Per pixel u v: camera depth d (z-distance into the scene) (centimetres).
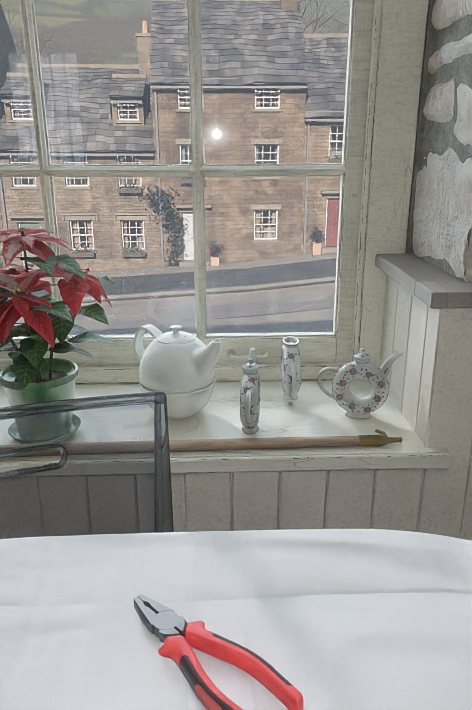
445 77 127.1
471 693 54.0
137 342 142.0
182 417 135.6
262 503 126.9
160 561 70.3
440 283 117.5
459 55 119.4
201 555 71.3
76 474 119.8
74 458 120.3
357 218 148.1
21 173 143.2
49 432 124.8
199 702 53.0
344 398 135.6
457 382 119.7
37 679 55.4
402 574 68.3
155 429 132.2
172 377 129.3
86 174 143.9
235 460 120.1
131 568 69.3
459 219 118.4
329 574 68.3
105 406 143.8
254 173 145.0
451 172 121.3
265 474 124.7
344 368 134.3
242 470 120.8
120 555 71.4
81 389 153.7
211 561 70.3
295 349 136.7
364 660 57.2
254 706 52.7
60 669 56.4
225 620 61.9
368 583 66.9
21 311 106.7
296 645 58.8
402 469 125.4
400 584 66.8
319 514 128.2
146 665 56.7
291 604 63.9
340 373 134.5
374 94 137.1
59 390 122.2
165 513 126.8
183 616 62.4
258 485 125.5
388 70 136.0
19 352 119.5
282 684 52.6
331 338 157.7
